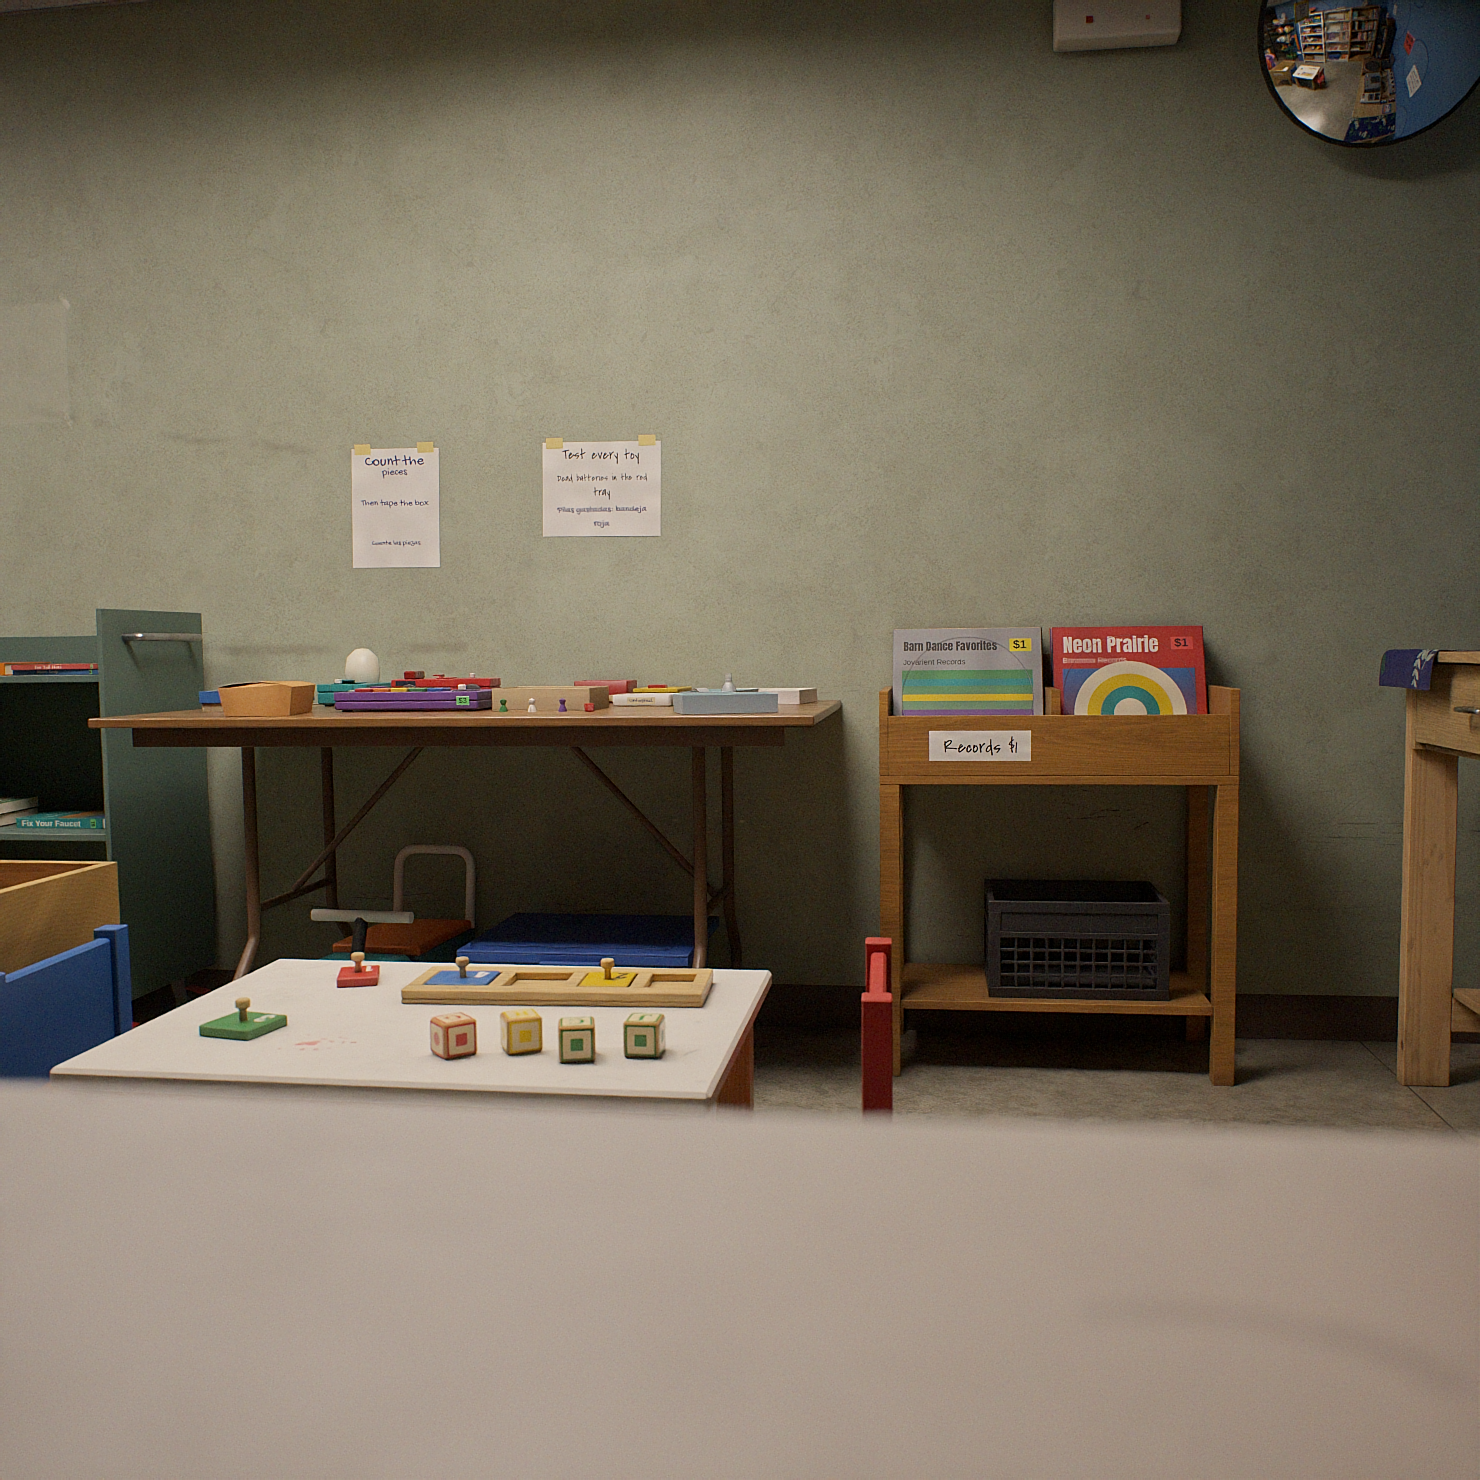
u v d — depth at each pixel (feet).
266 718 8.328
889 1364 0.485
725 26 9.877
